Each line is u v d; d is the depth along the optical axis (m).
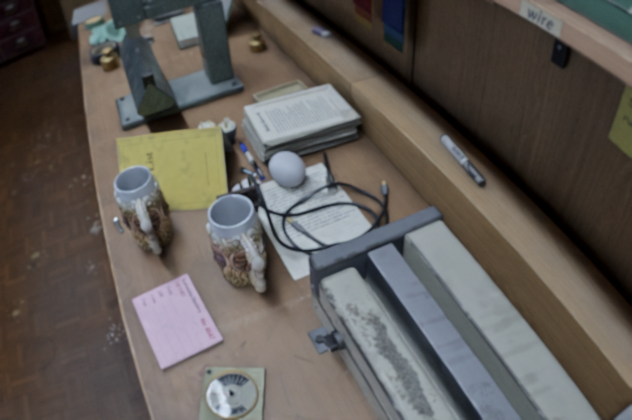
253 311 0.761
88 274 1.981
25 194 2.381
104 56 1.349
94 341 1.750
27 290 1.929
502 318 0.578
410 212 0.888
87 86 1.308
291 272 0.809
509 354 0.543
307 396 0.658
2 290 1.932
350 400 0.651
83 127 2.772
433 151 0.848
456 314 0.613
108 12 1.739
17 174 2.513
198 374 0.688
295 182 0.915
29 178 2.475
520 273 0.694
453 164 0.822
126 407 1.560
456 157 0.821
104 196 0.967
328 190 0.920
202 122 1.121
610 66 0.314
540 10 0.359
